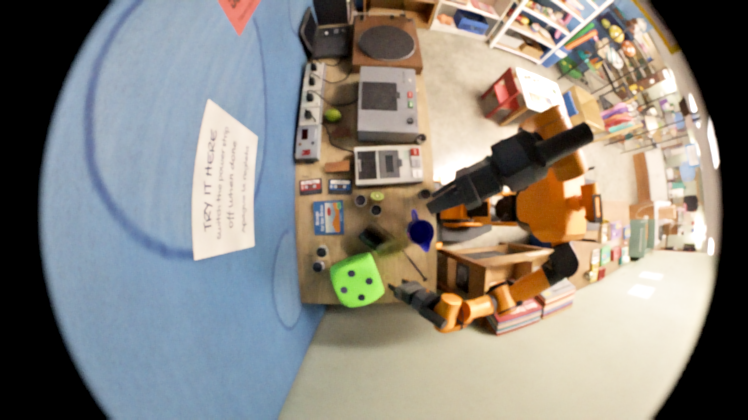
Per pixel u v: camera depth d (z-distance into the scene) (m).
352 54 0.855
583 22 0.792
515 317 0.810
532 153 0.238
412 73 0.746
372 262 0.700
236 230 0.396
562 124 0.211
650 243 1.007
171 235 0.206
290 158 0.761
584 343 0.492
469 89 1.801
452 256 1.377
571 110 1.365
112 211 0.096
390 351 0.803
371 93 0.727
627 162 2.057
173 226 0.212
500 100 1.525
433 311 0.572
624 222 1.093
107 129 0.070
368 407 0.466
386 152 0.792
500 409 0.367
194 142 0.252
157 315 0.147
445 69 1.793
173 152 0.204
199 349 0.211
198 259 0.266
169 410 0.080
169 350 0.145
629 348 0.268
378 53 0.770
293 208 0.803
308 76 0.791
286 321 0.625
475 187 0.289
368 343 0.875
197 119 0.248
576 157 0.213
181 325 0.190
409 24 0.806
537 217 0.601
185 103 0.208
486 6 1.382
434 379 0.588
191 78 0.203
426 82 1.771
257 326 0.432
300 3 0.574
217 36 0.224
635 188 2.068
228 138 0.352
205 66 0.228
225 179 0.355
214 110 0.288
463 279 1.430
